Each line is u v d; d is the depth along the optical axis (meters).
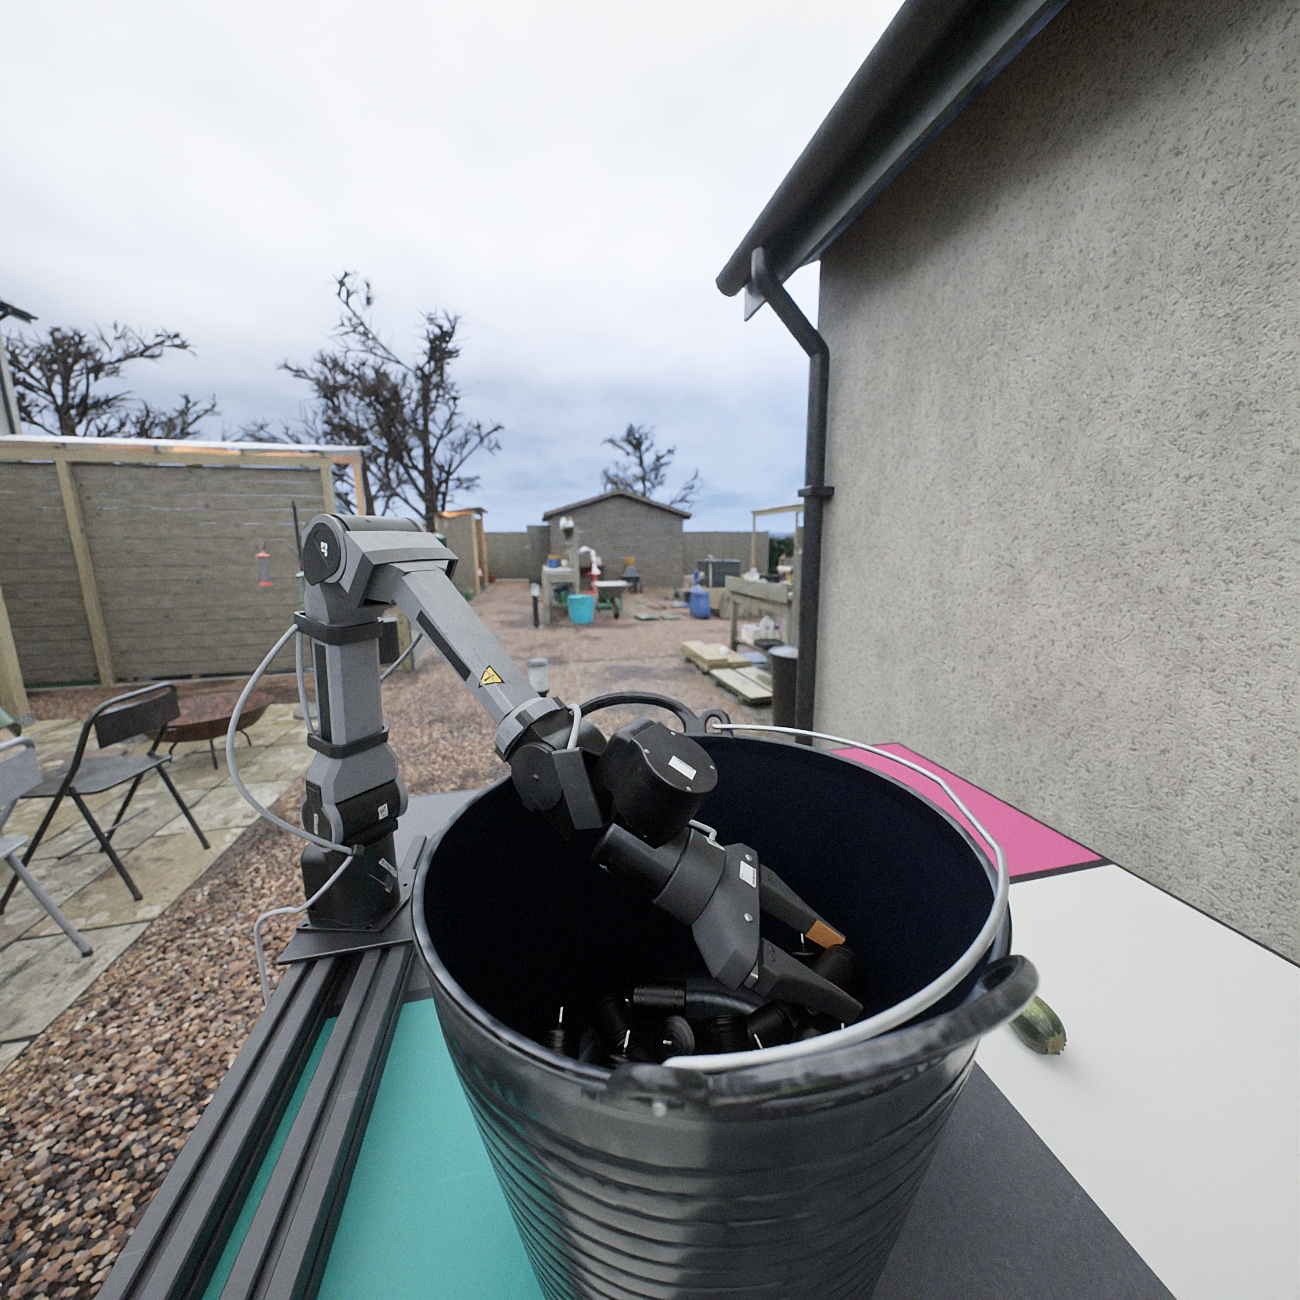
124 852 2.341
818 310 1.787
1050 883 0.694
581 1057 0.454
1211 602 0.784
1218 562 0.774
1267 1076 0.443
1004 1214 0.352
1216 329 0.763
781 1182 0.198
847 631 1.716
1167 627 0.841
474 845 0.392
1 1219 1.070
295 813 2.671
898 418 1.428
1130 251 0.865
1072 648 0.993
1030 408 1.051
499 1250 0.337
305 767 3.224
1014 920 0.627
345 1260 0.333
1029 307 1.042
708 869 0.362
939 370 1.277
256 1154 0.378
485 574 15.821
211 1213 0.327
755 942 0.328
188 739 3.064
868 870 0.440
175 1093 1.309
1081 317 0.946
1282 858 0.723
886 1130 0.206
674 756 0.354
